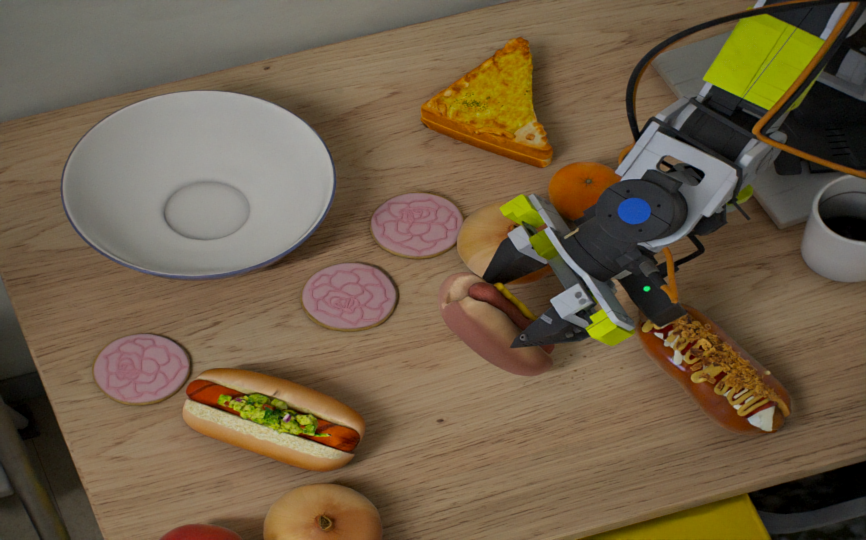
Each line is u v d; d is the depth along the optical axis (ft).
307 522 5.612
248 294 6.183
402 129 6.452
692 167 5.514
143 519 5.847
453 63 6.567
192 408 5.821
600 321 5.538
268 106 6.220
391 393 6.026
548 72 6.548
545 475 5.900
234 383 5.828
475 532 5.821
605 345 6.093
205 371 5.886
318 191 6.170
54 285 6.203
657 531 6.774
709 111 5.431
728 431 5.960
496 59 6.420
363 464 5.921
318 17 6.516
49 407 8.621
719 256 6.230
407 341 6.105
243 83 6.538
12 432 6.107
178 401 6.019
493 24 6.637
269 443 5.775
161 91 6.527
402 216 6.274
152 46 6.395
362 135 6.443
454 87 6.369
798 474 5.919
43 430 8.572
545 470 5.907
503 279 5.823
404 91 6.519
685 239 6.259
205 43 6.468
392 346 6.097
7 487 6.180
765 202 6.267
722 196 5.375
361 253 6.246
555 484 5.887
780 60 5.333
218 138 6.317
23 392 8.552
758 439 5.947
